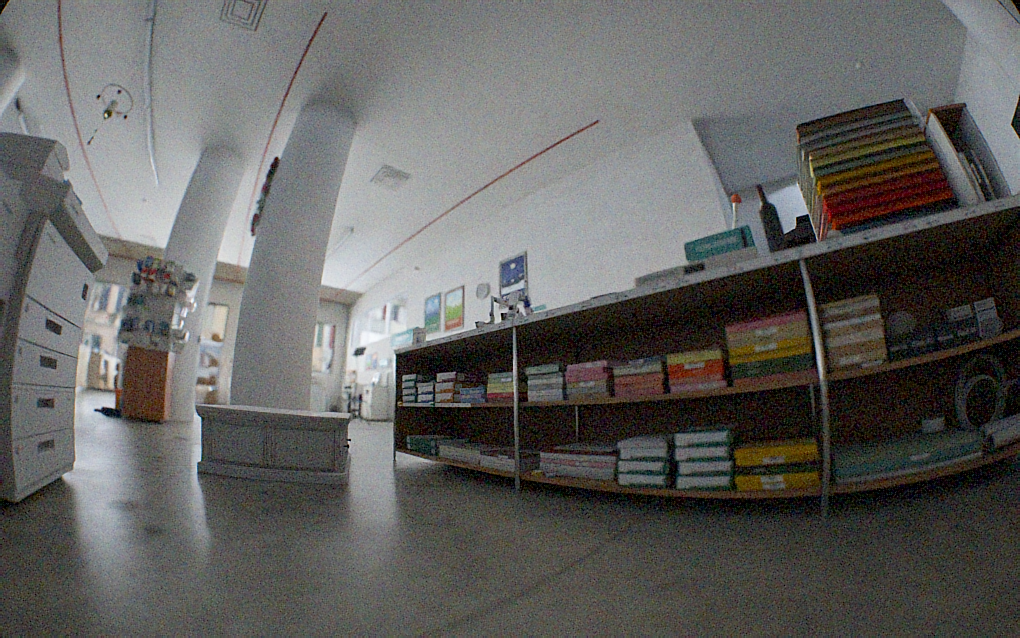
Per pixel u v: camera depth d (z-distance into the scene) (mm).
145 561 380
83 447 859
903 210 673
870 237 693
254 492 1177
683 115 3896
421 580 686
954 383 634
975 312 526
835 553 479
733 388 1023
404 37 2828
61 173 401
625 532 980
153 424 2336
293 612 446
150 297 2547
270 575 562
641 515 1131
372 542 894
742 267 1025
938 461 449
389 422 8230
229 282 8992
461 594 631
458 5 2506
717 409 1502
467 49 3078
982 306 490
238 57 2469
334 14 2355
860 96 2520
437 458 2126
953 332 524
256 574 545
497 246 6466
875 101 2451
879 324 692
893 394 879
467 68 3349
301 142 3332
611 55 3106
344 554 776
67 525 279
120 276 6096
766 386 941
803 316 888
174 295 2717
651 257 4227
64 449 485
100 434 1243
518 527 1105
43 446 362
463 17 2657
